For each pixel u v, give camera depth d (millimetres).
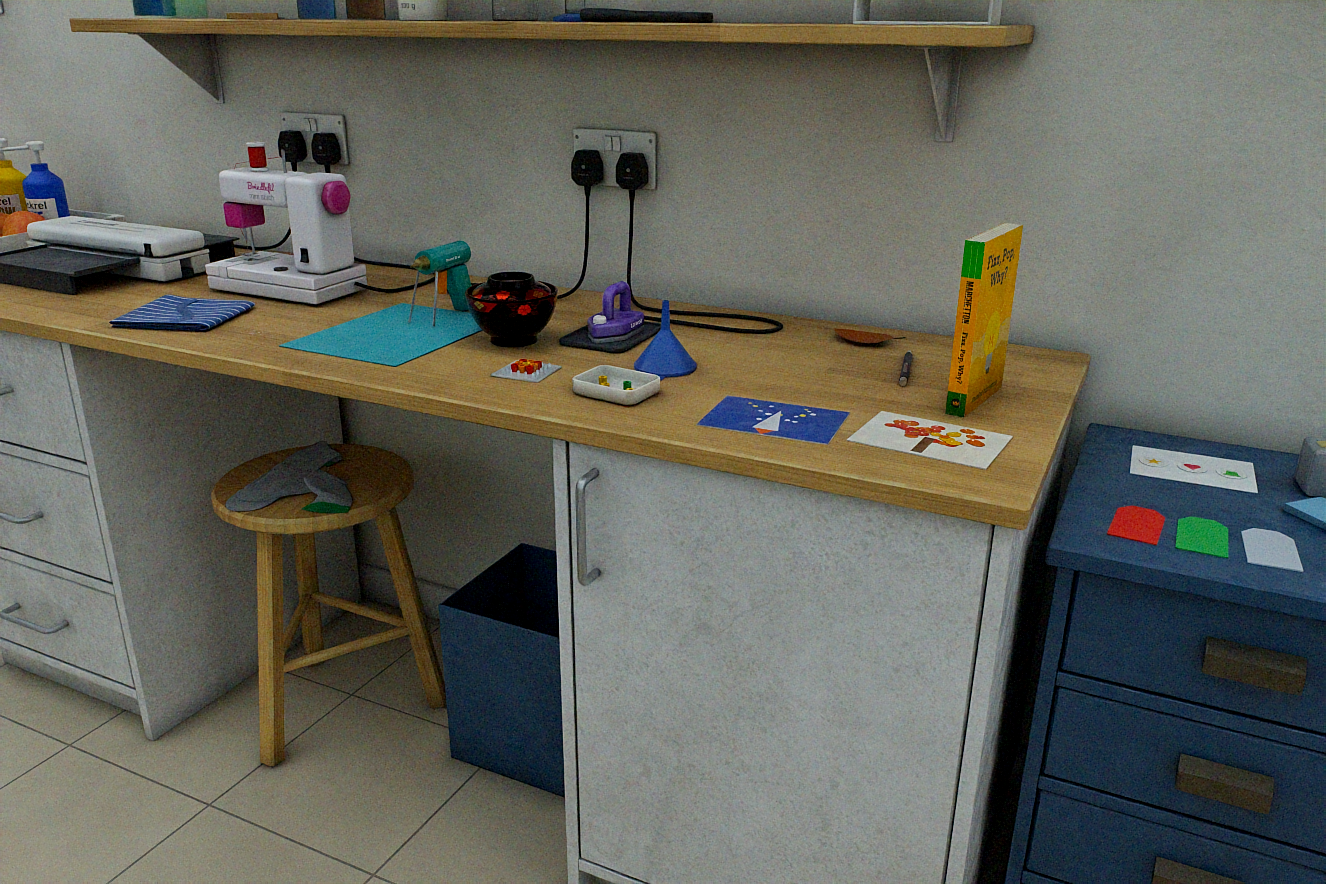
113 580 1713
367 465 1802
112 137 2168
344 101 1878
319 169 1955
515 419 1213
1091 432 1436
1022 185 1426
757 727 1228
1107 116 1353
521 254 1820
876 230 1534
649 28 1365
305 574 1929
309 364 1370
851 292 1582
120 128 2149
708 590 1193
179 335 1490
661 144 1637
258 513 1626
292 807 1675
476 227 1843
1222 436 1420
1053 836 1264
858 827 1211
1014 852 1294
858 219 1540
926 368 1367
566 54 1657
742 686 1217
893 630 1104
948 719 1111
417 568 2197
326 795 1701
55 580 1792
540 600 1898
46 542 1765
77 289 1735
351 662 2050
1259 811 1115
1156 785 1183
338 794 1703
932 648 1091
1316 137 1262
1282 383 1367
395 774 1749
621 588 1248
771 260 1621
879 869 1218
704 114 1590
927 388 1293
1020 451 1107
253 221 1710
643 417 1195
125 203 2217
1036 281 1459
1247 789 1117
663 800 1334
